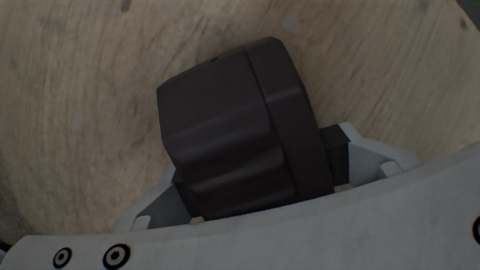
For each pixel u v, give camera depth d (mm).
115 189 166
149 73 139
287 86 67
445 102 134
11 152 163
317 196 77
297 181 75
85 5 124
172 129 73
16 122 153
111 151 156
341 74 135
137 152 156
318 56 132
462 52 120
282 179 75
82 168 162
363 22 123
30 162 164
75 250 55
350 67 133
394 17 120
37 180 170
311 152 72
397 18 120
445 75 128
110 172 162
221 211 79
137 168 159
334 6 122
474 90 128
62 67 138
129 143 154
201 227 55
